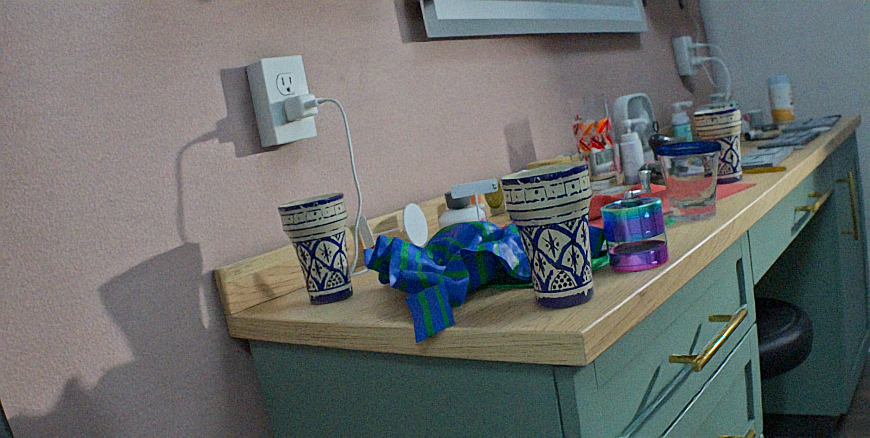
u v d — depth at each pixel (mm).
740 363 923
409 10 1181
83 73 756
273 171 958
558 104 1515
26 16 701
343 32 1067
